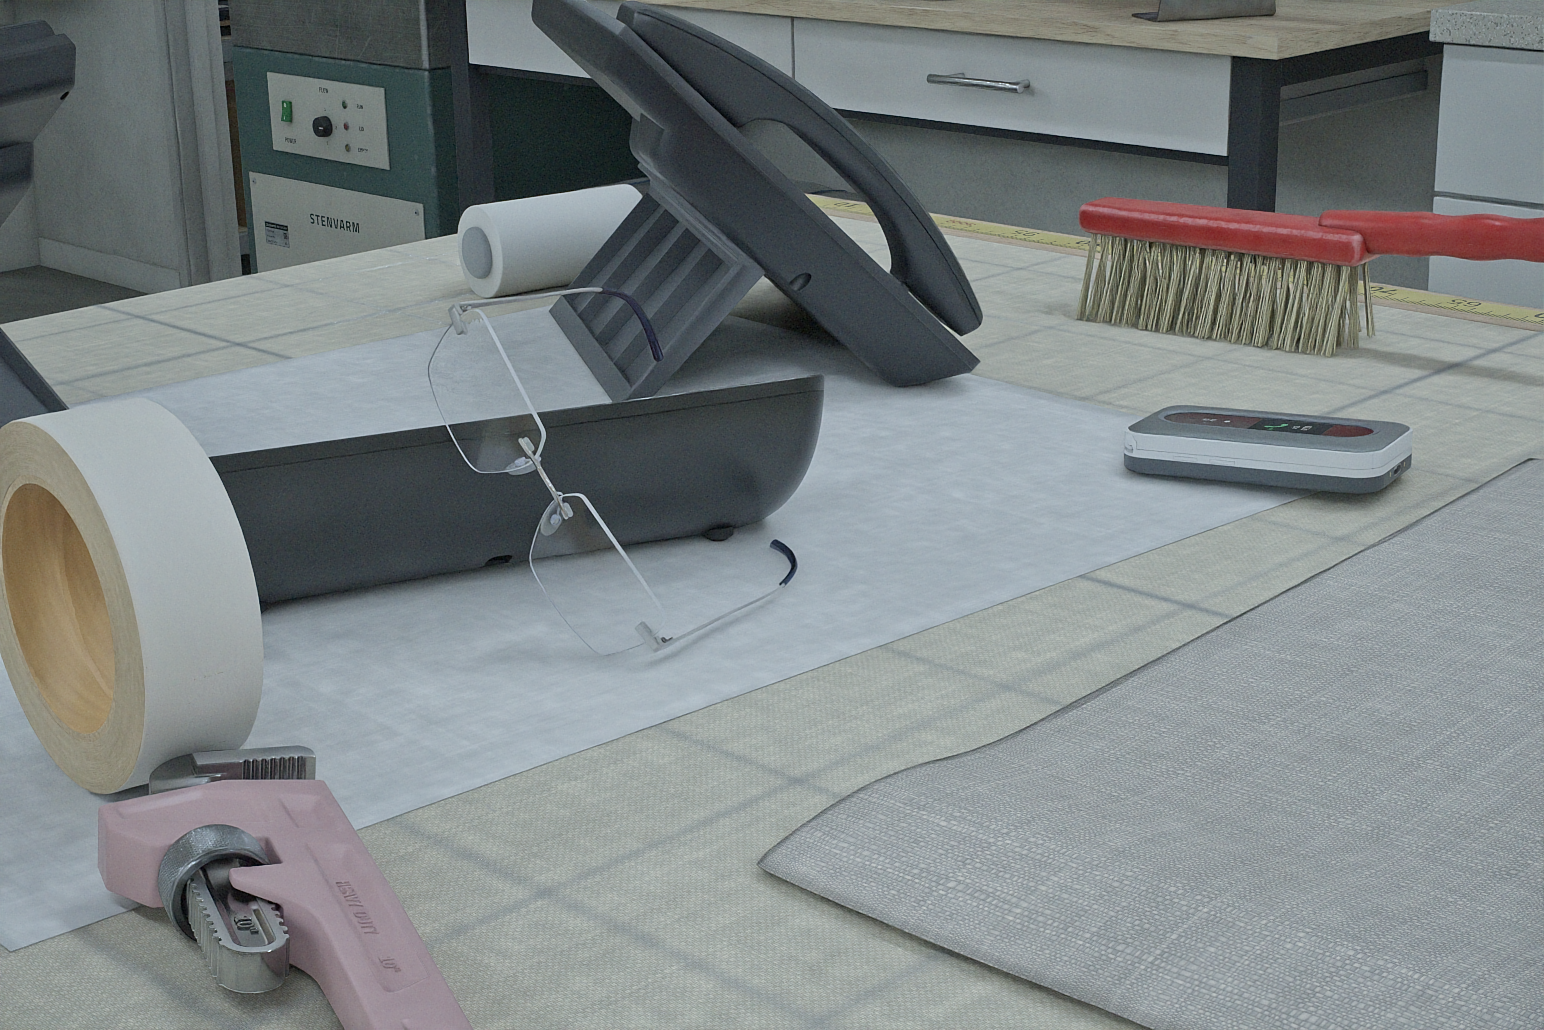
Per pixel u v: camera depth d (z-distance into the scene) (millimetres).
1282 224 1199
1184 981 585
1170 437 991
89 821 707
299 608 877
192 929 620
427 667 818
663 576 901
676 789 721
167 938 638
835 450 1053
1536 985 572
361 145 3875
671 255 1213
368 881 624
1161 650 820
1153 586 881
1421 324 1250
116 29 5373
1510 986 572
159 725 686
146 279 5516
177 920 623
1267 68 2627
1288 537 930
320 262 1456
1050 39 2752
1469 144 2601
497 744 755
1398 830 671
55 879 672
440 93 3743
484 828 698
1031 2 2903
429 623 859
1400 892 629
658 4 3192
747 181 1083
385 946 597
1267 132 2653
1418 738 730
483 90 3612
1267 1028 566
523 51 3486
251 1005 603
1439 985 572
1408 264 3229
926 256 1114
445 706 785
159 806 661
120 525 673
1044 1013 591
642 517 903
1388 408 1100
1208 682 778
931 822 664
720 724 767
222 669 691
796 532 947
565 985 610
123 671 685
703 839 688
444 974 616
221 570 686
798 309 1312
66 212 5721
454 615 866
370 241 3921
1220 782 704
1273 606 845
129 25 5331
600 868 672
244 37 4042
